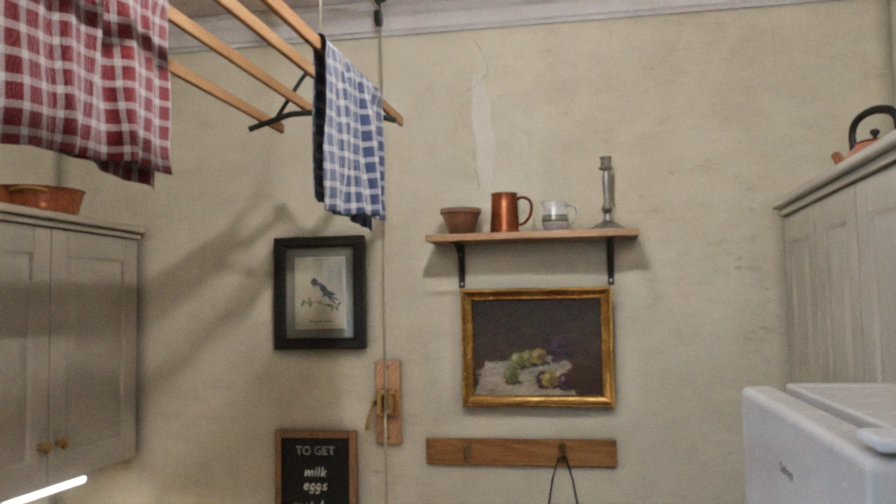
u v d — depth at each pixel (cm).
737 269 241.0
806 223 211.0
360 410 259.0
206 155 274.2
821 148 238.9
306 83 269.3
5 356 211.4
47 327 227.6
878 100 236.9
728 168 243.3
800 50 241.7
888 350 153.7
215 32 273.5
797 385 118.0
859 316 170.0
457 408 253.4
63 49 110.5
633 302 245.8
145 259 275.8
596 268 248.4
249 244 269.3
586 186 250.6
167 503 268.8
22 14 103.9
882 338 156.8
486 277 254.4
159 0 136.2
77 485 275.1
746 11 245.2
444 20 260.2
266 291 267.2
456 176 258.1
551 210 241.2
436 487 253.0
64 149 110.0
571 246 250.2
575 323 246.7
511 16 256.4
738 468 237.4
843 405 94.1
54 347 230.3
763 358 238.1
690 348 242.0
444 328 255.8
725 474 238.0
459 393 253.6
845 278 180.0
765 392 112.9
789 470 91.5
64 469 233.1
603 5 251.1
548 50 255.4
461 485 251.7
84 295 244.6
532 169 253.9
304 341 259.6
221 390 267.9
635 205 247.5
